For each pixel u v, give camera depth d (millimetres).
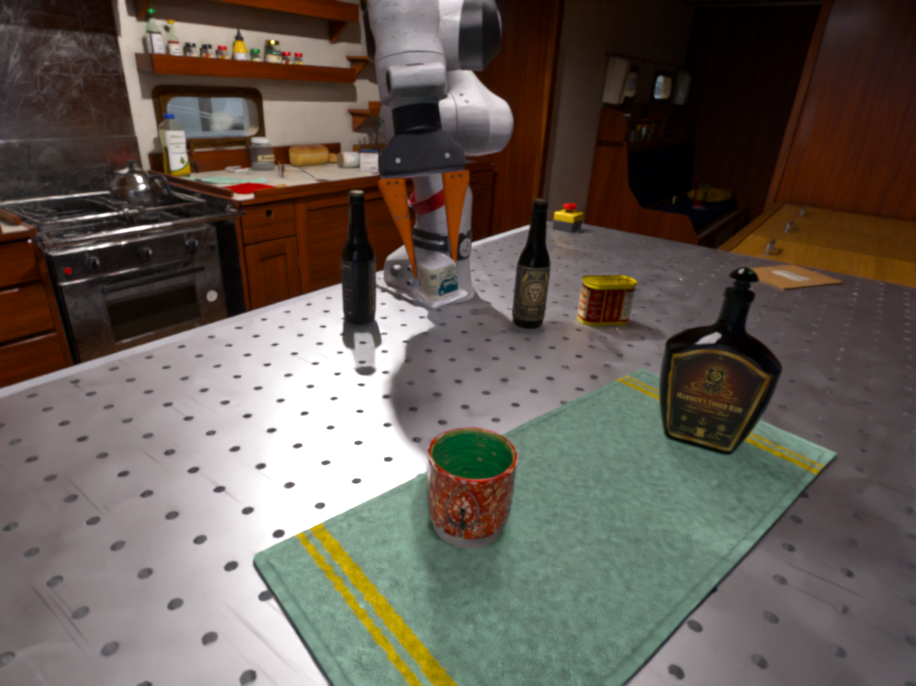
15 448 631
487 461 561
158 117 2249
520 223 3686
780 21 4671
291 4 2400
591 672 418
